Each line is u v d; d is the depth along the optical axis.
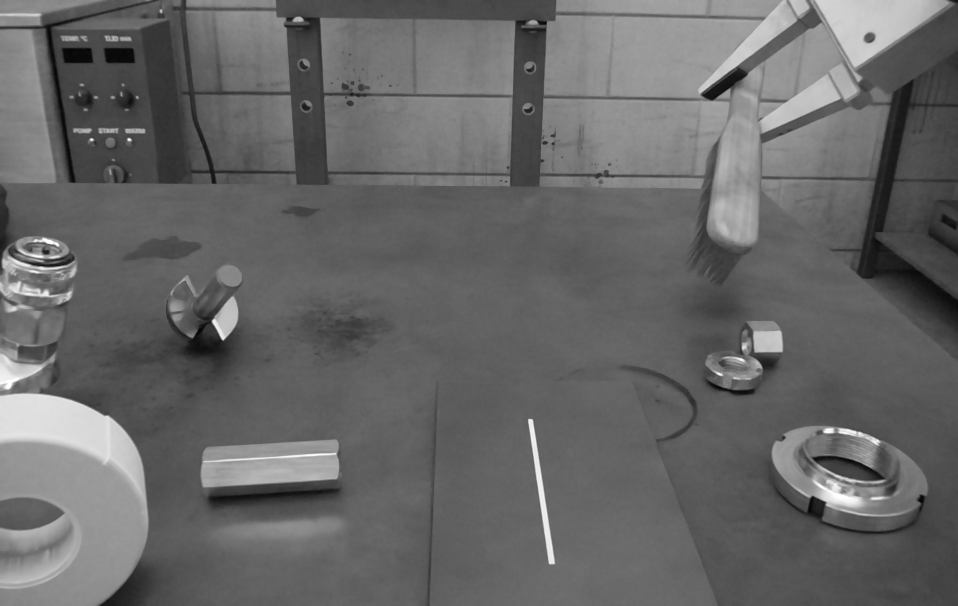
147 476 0.310
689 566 0.263
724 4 2.438
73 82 1.644
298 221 0.584
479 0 2.078
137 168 1.717
